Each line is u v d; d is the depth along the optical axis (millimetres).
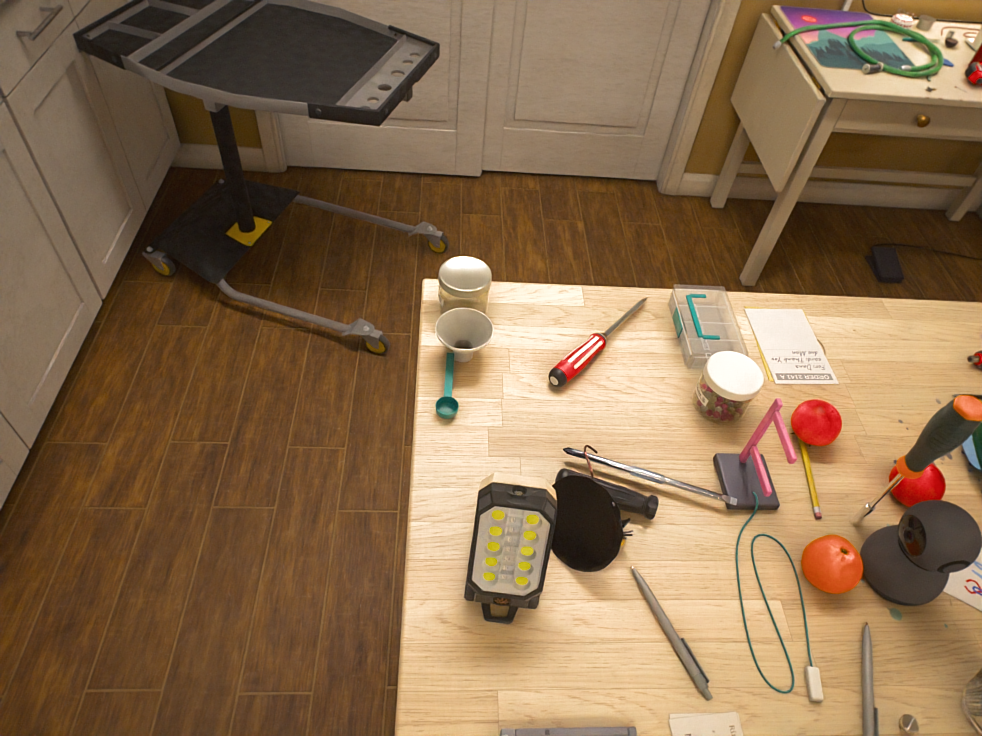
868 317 1005
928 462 660
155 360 1962
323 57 1727
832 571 687
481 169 2699
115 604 1513
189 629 1492
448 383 836
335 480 1762
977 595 728
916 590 684
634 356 911
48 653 1435
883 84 1882
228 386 1926
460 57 2320
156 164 2283
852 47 2008
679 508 766
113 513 1650
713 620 685
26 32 1524
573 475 698
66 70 1743
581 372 884
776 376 909
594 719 616
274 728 1382
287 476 1757
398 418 1907
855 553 697
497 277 2324
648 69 2423
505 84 2444
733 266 2477
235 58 1684
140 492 1692
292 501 1713
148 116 2229
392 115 2474
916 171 2712
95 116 1889
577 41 2339
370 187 2589
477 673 632
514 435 810
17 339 1577
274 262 2273
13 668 1411
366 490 1752
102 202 1948
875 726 628
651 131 2606
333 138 2533
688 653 654
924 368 946
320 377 1976
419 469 768
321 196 2526
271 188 2335
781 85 2057
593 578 703
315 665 1468
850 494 799
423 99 2431
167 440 1795
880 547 707
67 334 1776
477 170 2658
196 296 2140
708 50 2302
